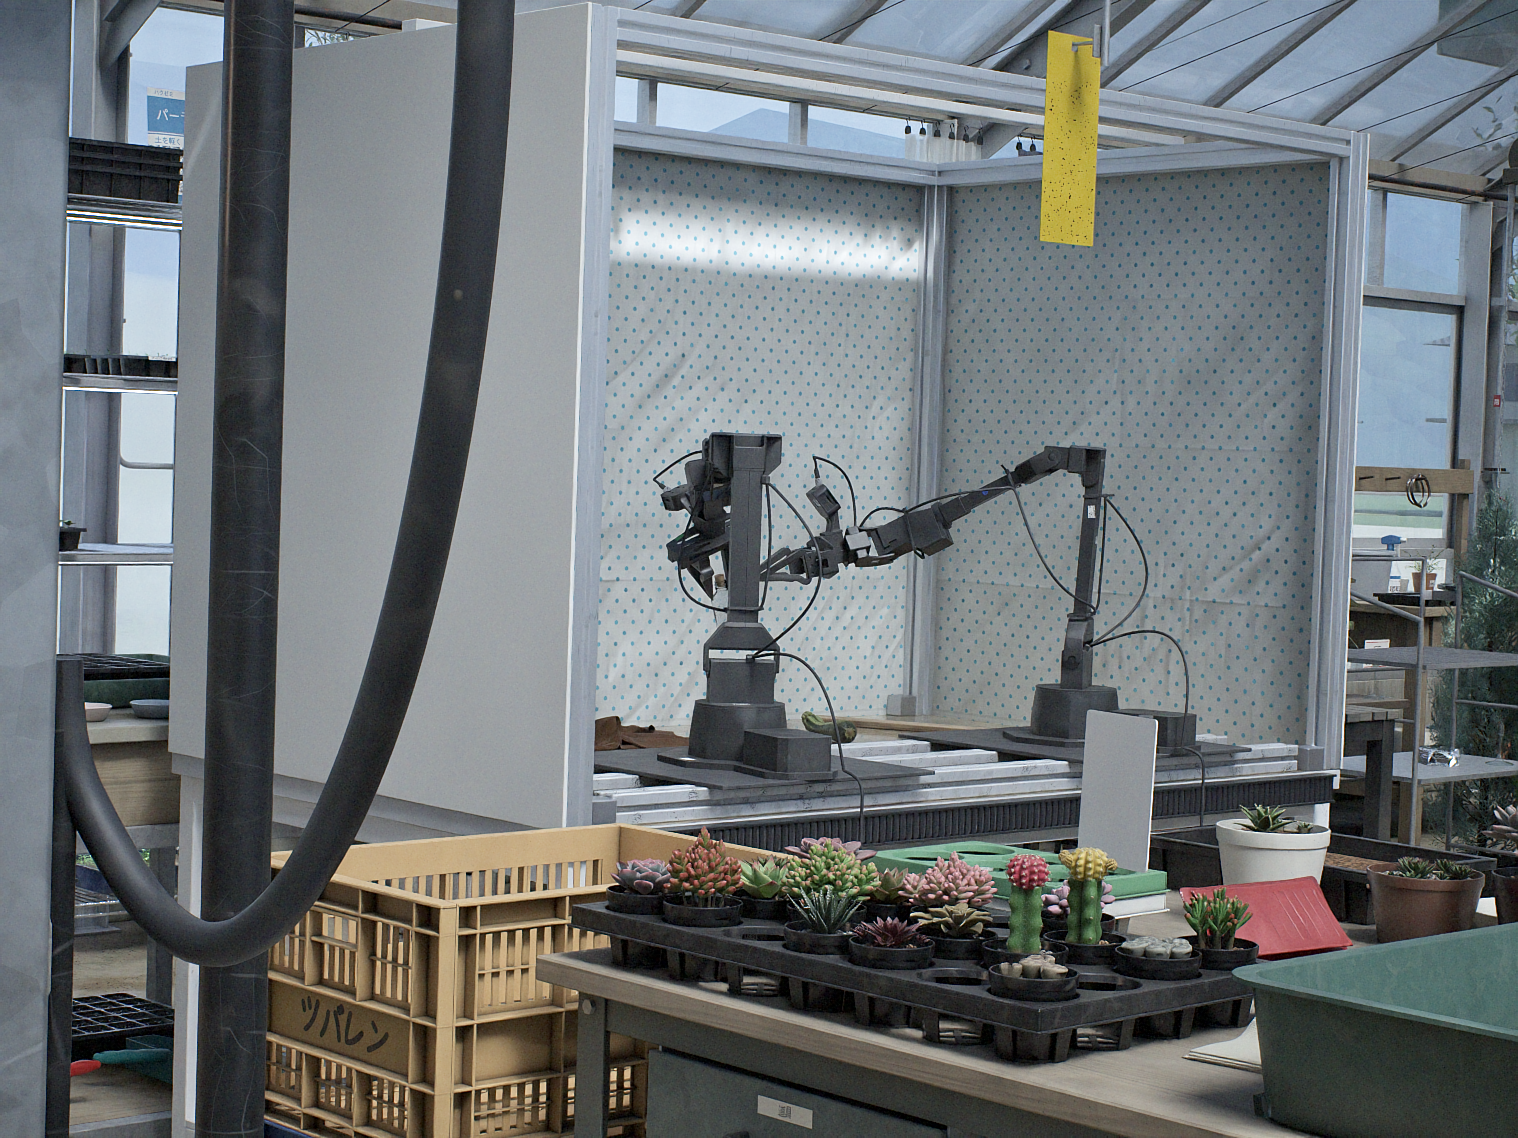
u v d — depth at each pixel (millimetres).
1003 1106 2249
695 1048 2529
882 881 2606
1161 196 4665
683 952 2512
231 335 618
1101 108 3938
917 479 5050
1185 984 2337
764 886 2588
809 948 2422
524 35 3420
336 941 2769
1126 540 4723
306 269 3792
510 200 3442
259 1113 629
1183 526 4630
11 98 429
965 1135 2311
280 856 2900
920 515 4268
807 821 3591
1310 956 2160
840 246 4913
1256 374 4515
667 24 3407
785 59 3538
